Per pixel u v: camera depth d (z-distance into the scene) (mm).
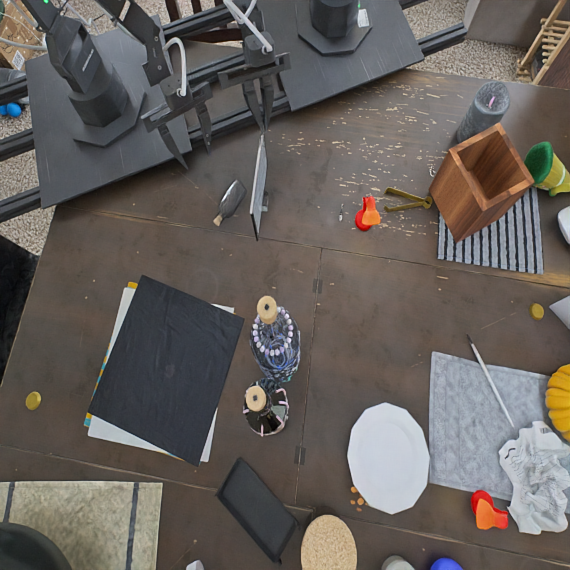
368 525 731
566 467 745
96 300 862
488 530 724
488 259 860
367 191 916
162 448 774
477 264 859
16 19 2079
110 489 756
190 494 753
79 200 929
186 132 929
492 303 838
